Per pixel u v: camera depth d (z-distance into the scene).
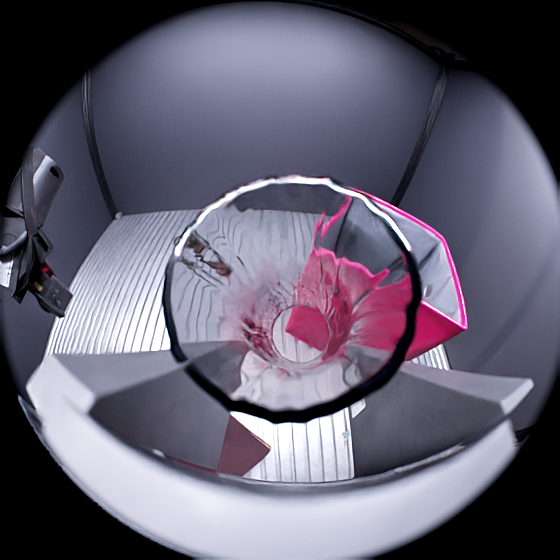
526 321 0.165
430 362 0.423
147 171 0.541
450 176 0.402
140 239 0.585
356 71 0.305
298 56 0.277
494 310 0.281
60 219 0.304
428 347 0.240
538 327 0.122
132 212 0.674
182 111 0.391
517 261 0.204
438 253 0.343
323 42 0.223
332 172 0.644
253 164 0.606
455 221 0.424
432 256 0.368
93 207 0.485
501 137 0.139
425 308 0.201
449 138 0.344
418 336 0.237
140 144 0.440
